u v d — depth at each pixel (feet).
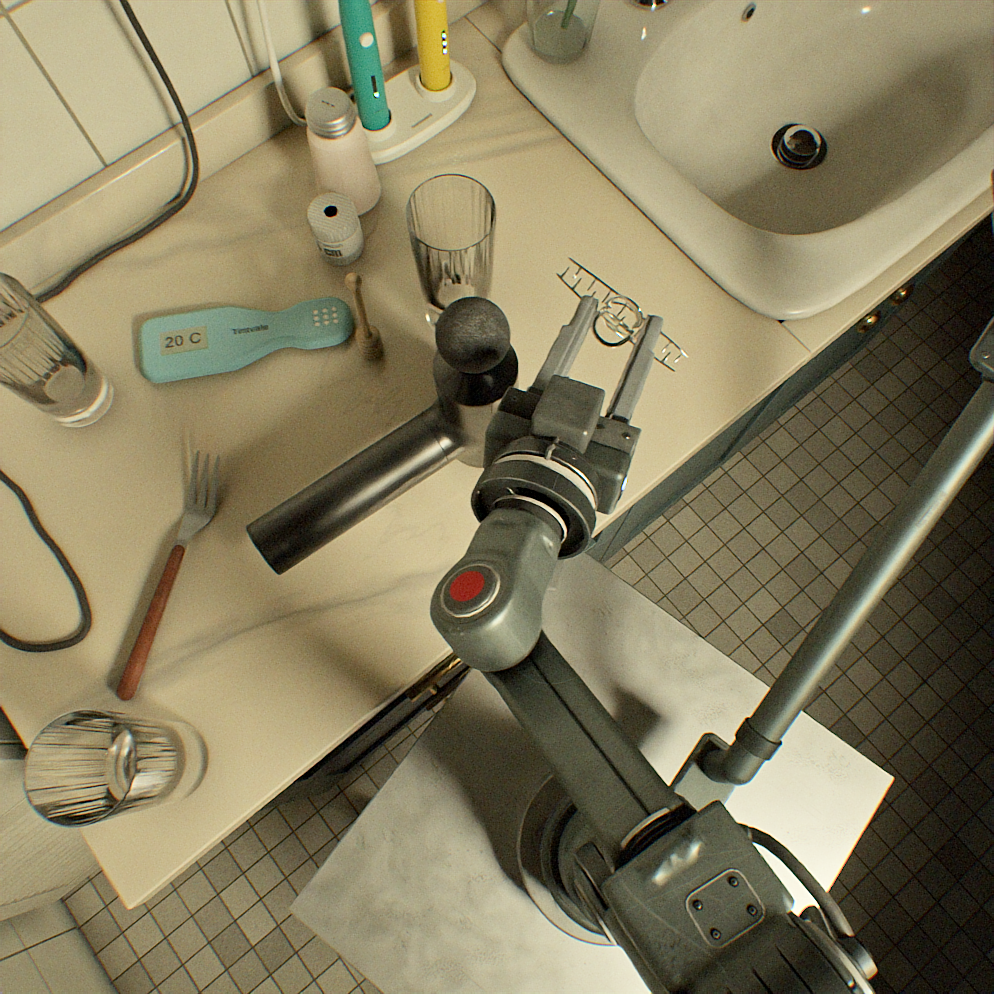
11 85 1.905
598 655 2.499
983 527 5.059
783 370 2.263
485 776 2.394
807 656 1.848
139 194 2.324
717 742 2.146
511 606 1.237
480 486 1.400
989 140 2.433
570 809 2.057
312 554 2.104
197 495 2.150
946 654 4.827
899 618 4.889
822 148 2.957
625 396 1.569
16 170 2.078
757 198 2.895
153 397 2.234
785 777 2.395
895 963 4.340
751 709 2.453
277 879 4.453
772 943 0.947
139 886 1.869
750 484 5.138
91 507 2.139
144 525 2.125
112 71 2.044
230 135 2.377
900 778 4.619
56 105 2.015
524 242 2.384
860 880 4.462
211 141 2.348
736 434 4.244
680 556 4.999
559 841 2.039
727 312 2.317
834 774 2.398
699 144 2.952
